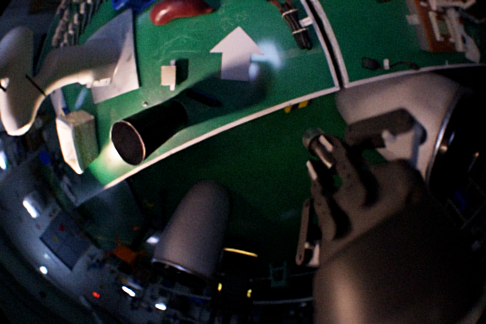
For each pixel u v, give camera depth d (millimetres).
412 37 175
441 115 191
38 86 111
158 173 1650
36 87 106
